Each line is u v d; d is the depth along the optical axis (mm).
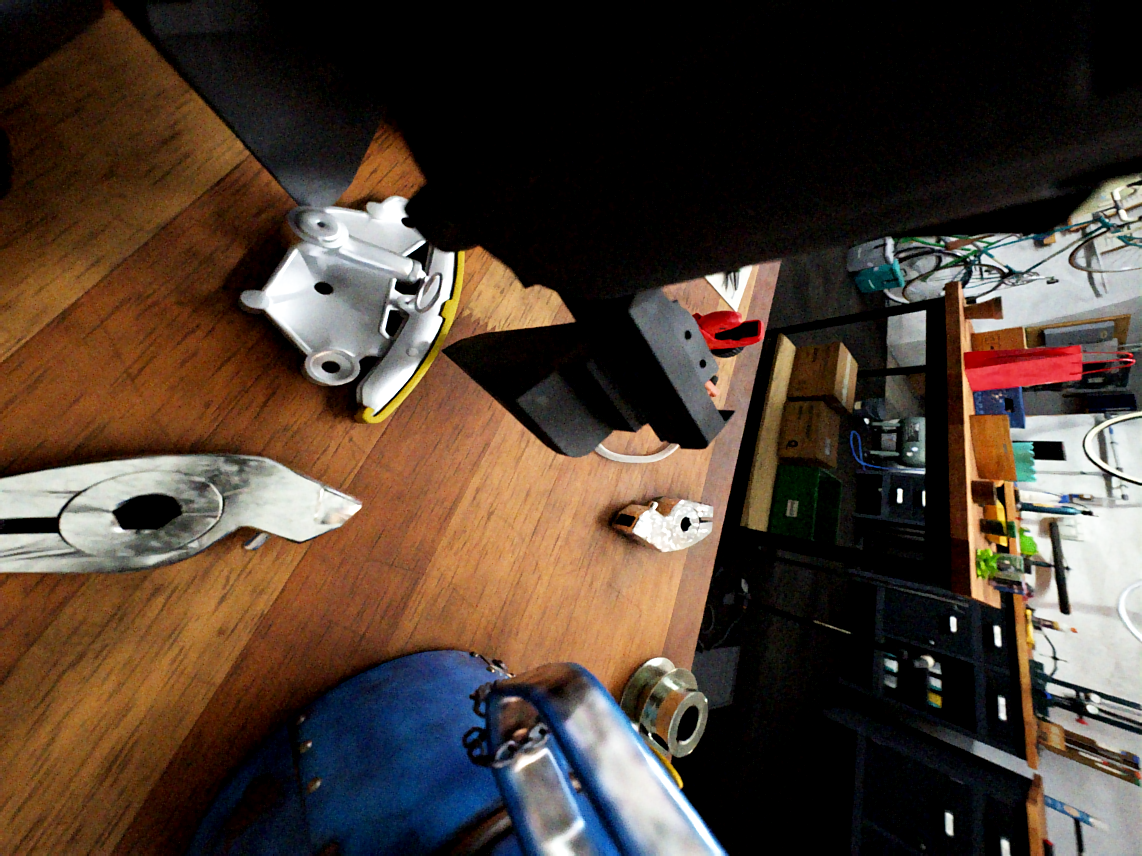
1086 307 3235
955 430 1239
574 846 67
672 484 245
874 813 2045
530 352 111
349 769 93
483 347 130
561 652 181
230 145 119
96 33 103
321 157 96
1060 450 1425
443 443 154
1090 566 2546
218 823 96
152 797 98
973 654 2265
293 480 109
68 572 83
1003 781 1977
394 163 151
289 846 82
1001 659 2190
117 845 94
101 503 86
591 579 196
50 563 81
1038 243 3786
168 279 108
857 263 3452
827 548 1327
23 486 80
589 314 85
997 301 1412
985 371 1331
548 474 185
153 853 98
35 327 93
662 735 187
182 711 103
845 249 3568
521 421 97
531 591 174
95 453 97
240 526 101
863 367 3622
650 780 58
